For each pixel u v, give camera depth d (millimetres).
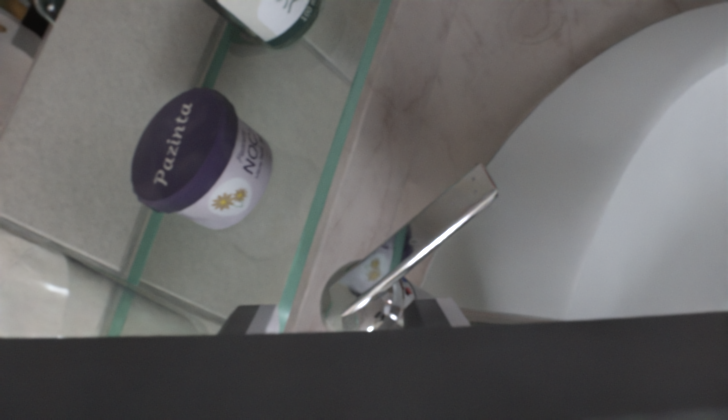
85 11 384
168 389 64
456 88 601
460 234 518
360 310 370
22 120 361
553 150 502
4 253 358
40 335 377
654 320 76
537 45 572
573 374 64
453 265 511
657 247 529
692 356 66
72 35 379
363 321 368
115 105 405
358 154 544
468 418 57
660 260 537
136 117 417
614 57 502
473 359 68
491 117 570
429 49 607
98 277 404
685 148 499
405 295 380
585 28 552
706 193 537
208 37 453
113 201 409
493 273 492
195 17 444
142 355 71
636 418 56
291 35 395
